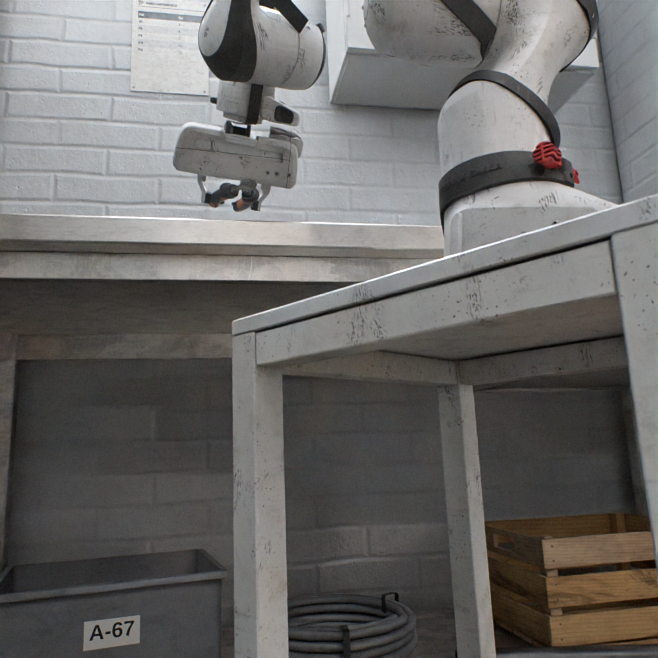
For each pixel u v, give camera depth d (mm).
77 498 1391
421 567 1493
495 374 761
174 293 1076
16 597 956
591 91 1874
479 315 390
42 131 1551
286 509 1466
